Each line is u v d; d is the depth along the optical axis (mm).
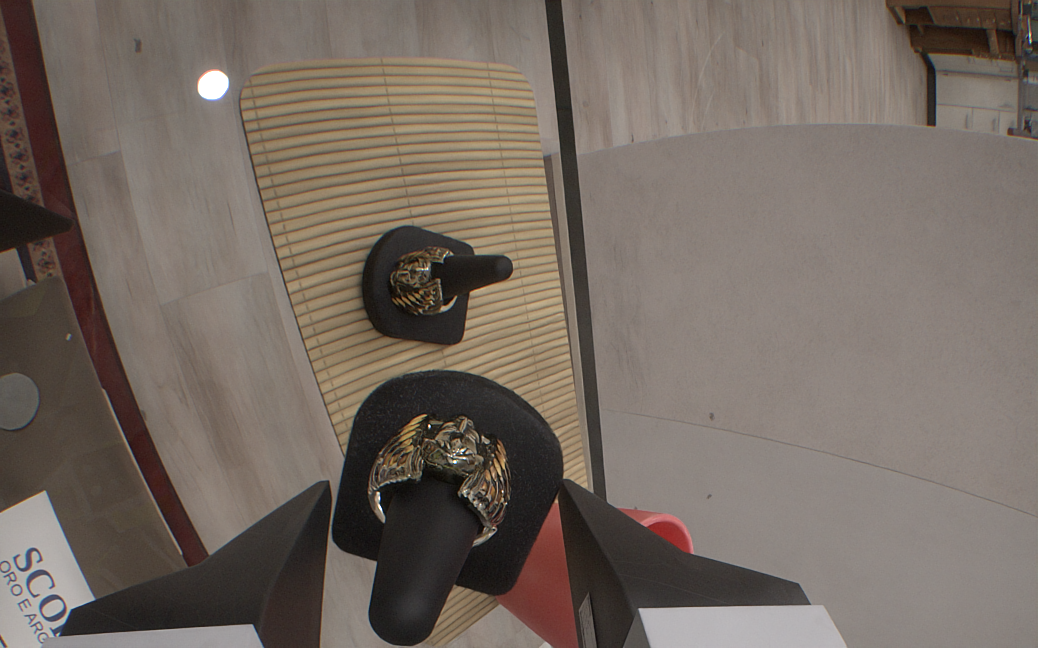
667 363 1038
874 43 1721
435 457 87
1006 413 671
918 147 500
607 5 746
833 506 992
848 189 611
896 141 513
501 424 113
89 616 61
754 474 1071
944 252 586
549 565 277
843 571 1061
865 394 817
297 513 96
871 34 1655
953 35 1849
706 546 1277
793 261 747
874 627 1084
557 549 276
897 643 1065
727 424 1040
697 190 756
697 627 82
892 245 630
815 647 85
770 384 925
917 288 649
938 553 892
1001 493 748
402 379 104
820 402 882
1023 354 599
